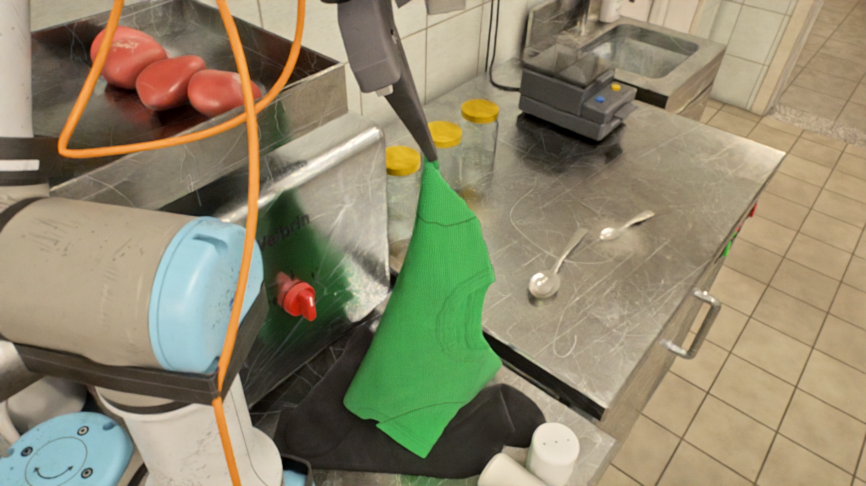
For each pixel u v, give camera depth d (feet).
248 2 2.841
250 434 1.209
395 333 1.947
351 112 2.114
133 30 1.795
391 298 1.916
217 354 0.886
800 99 10.464
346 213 2.094
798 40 9.090
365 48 1.137
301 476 1.437
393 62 1.138
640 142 3.884
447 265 1.798
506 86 4.393
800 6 8.810
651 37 5.410
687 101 4.932
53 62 1.839
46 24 2.218
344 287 2.300
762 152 3.834
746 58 9.697
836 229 7.699
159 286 0.806
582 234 3.126
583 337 2.617
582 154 3.753
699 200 3.417
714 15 9.554
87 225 0.860
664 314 2.735
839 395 5.742
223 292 0.877
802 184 8.458
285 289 2.018
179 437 1.027
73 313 0.826
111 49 1.695
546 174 3.572
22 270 0.830
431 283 1.817
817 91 10.723
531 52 4.992
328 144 1.944
